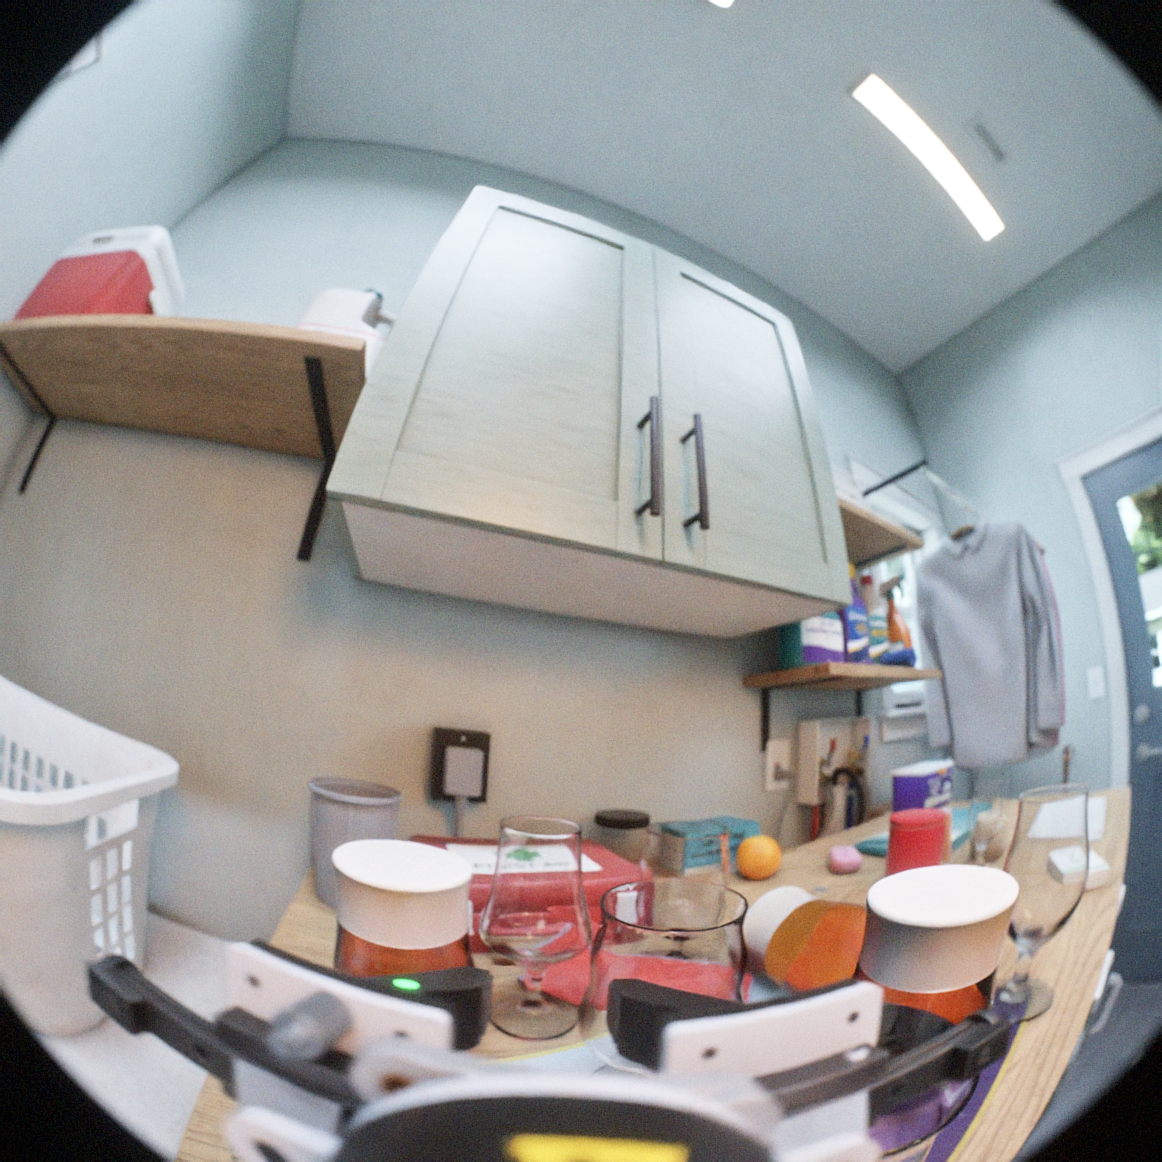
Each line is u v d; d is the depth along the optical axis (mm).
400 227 911
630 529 512
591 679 781
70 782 307
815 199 1178
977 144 658
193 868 391
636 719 792
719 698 878
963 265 1208
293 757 538
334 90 721
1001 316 1309
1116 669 781
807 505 684
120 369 369
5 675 265
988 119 532
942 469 1706
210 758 472
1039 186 652
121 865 180
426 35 607
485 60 743
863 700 1074
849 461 1366
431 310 491
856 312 1669
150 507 515
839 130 864
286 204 781
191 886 376
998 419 1398
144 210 446
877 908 152
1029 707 775
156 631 480
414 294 488
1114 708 753
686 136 1033
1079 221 657
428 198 987
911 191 992
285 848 483
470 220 575
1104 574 887
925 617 1187
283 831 491
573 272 633
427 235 937
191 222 634
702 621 786
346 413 562
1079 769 830
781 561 605
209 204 668
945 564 1147
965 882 142
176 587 515
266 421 561
